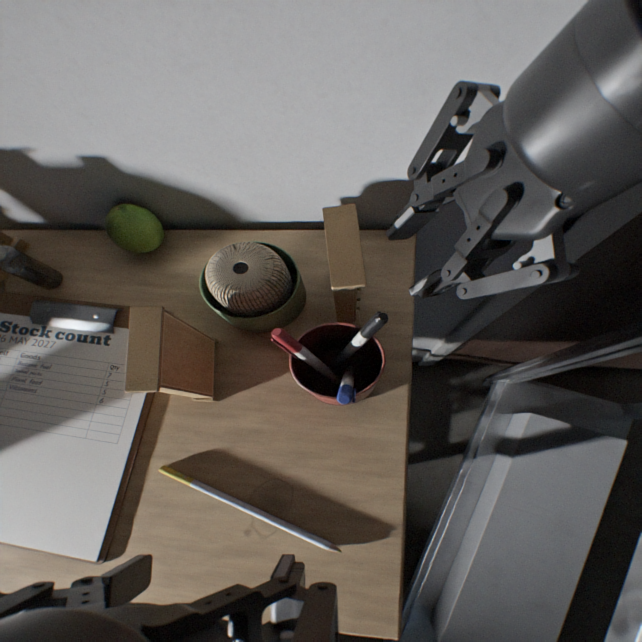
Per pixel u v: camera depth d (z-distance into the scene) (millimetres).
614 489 1080
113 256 409
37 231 426
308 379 356
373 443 342
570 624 1026
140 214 356
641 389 1125
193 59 224
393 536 325
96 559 343
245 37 210
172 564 340
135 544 346
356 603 318
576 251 409
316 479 341
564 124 128
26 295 407
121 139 294
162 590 336
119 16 203
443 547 961
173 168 325
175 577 337
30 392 383
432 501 1124
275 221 401
